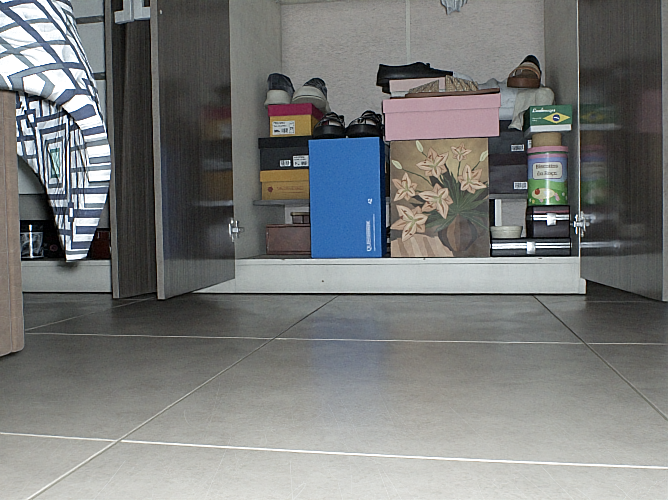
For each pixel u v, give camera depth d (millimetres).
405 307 1365
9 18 550
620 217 1229
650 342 925
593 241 1394
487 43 2047
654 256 1074
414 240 1593
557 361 817
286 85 1915
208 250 1461
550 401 638
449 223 1580
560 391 674
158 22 1198
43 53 551
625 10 1178
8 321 626
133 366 835
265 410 627
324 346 950
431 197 1594
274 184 1891
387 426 571
